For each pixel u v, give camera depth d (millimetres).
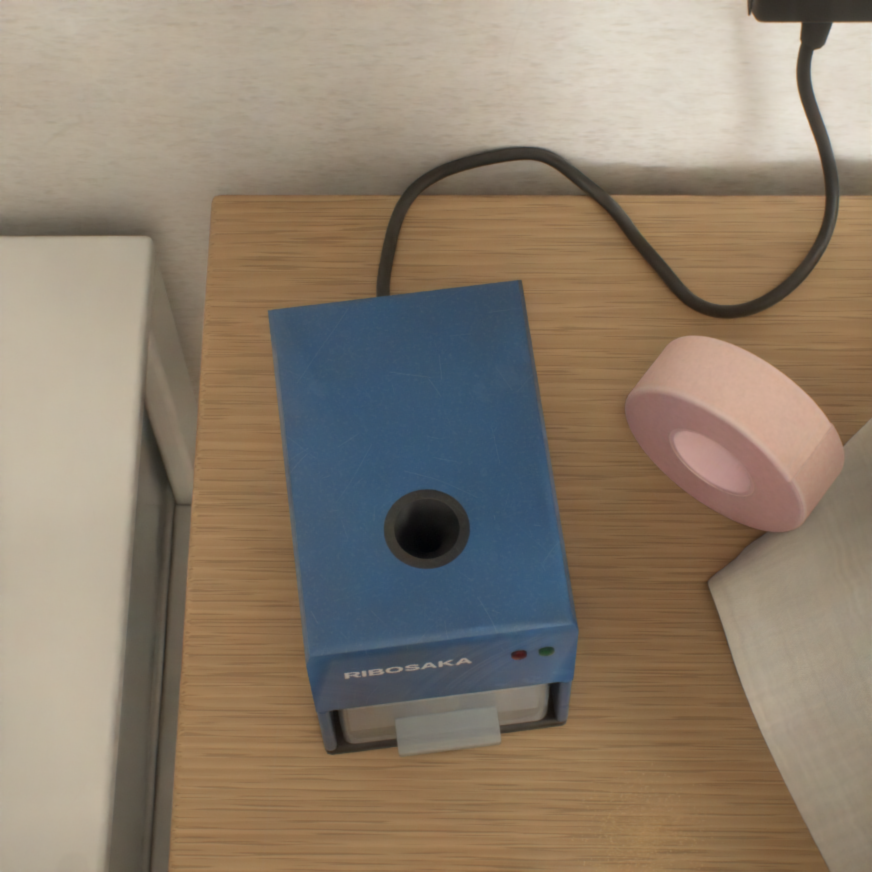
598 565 747
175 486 969
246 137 812
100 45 761
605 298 789
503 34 751
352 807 715
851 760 716
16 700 764
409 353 672
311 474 657
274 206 808
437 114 796
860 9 683
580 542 751
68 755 756
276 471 765
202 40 757
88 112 798
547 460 658
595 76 772
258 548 753
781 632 728
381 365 671
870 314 784
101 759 755
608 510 756
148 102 792
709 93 781
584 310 787
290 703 730
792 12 685
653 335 783
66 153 824
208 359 783
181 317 940
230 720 728
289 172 833
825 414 768
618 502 757
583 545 750
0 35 756
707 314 782
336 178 836
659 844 707
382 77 775
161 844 921
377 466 657
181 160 827
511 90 781
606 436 767
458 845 709
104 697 764
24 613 778
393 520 650
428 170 830
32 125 807
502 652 647
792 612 729
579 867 705
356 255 799
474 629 636
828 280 790
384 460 658
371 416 664
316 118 799
